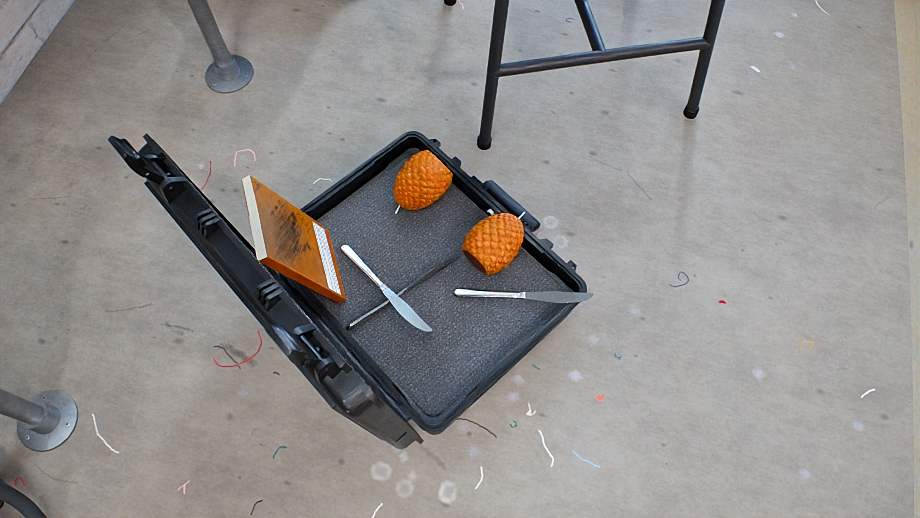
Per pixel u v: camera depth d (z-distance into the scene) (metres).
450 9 1.425
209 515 0.976
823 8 1.438
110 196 1.218
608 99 1.319
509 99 1.318
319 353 0.617
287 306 0.658
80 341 1.094
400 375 1.006
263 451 1.018
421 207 1.107
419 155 1.086
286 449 1.020
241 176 1.237
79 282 1.141
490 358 1.019
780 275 1.152
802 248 1.175
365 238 1.108
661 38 1.392
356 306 1.055
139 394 1.056
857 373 1.075
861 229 1.193
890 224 1.198
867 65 1.366
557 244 1.177
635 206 1.211
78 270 1.151
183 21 1.410
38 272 1.149
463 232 1.114
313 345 0.639
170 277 1.146
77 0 1.441
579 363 1.082
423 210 1.132
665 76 1.346
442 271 1.082
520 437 1.030
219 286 1.139
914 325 1.111
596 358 1.086
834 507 0.983
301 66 1.354
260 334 1.101
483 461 1.014
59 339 1.095
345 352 0.966
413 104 1.311
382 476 1.003
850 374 1.074
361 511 0.981
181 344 1.093
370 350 1.023
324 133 1.280
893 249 1.175
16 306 1.121
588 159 1.256
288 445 1.023
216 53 1.268
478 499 0.989
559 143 1.272
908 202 1.219
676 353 1.090
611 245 1.176
